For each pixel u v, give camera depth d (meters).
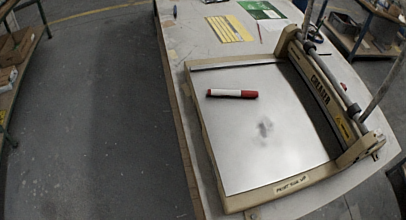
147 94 1.670
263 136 0.506
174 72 0.687
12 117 1.444
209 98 0.569
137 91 1.684
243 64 0.647
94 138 1.408
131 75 1.788
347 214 1.098
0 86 1.284
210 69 0.634
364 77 2.013
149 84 1.733
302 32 0.573
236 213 0.435
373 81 1.992
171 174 1.296
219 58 0.675
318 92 0.548
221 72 0.630
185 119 0.581
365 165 0.499
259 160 0.467
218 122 0.525
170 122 1.526
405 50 0.221
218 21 0.893
